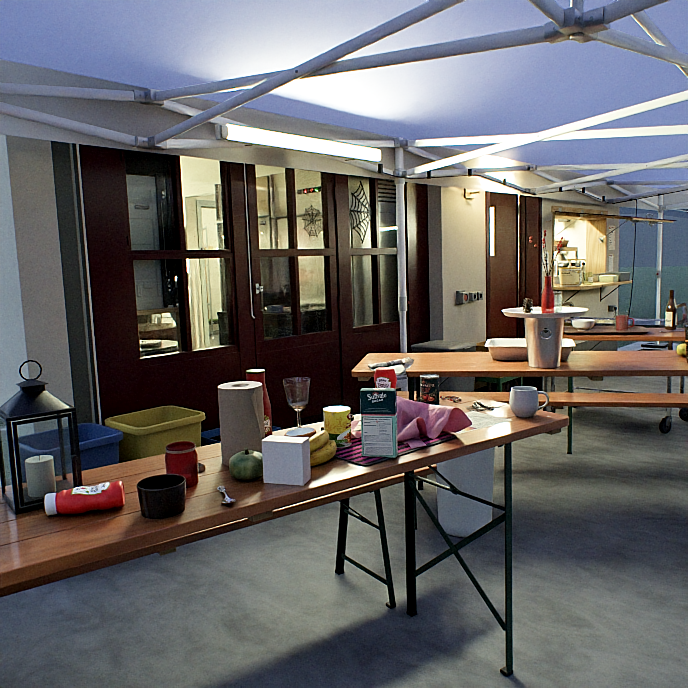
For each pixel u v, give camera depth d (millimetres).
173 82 2982
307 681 1991
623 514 3181
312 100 3507
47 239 3033
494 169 5267
